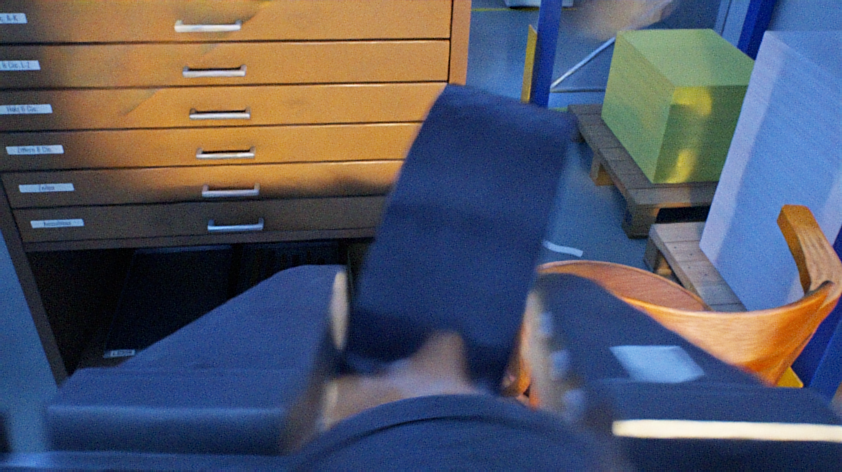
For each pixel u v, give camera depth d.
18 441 1.564
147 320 1.718
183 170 1.294
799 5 2.649
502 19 4.075
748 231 1.787
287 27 1.172
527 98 2.833
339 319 0.180
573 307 0.162
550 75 2.795
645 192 2.268
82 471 0.097
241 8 1.146
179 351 0.135
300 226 1.392
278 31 1.174
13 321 1.880
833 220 1.481
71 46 1.148
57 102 1.196
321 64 1.214
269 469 0.101
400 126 1.297
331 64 1.216
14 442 1.562
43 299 1.426
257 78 1.215
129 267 1.865
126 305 1.761
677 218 2.393
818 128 1.512
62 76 1.173
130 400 0.104
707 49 2.400
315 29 1.180
